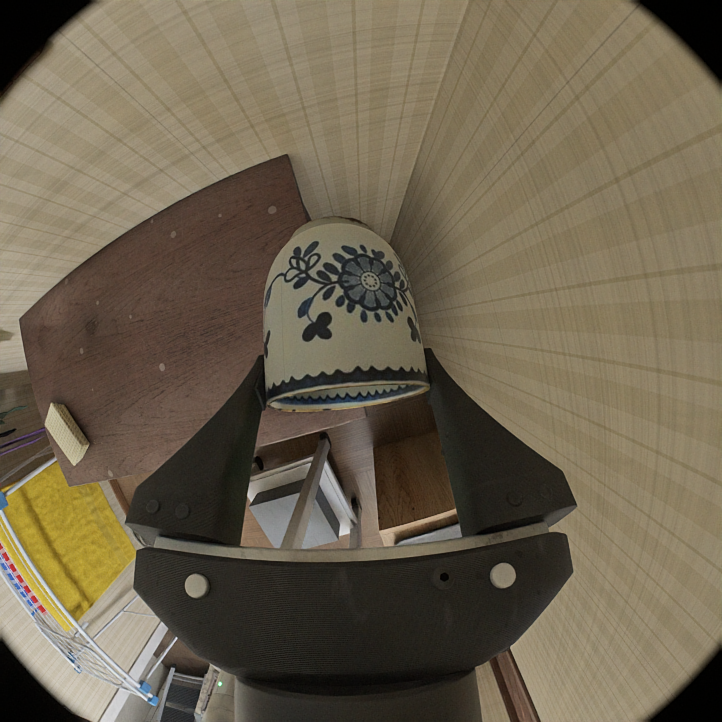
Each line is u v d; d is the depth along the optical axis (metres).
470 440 0.087
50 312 0.384
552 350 0.288
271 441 0.414
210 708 0.264
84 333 0.391
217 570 0.051
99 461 0.422
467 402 0.100
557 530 0.347
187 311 0.389
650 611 0.141
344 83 0.250
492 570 0.051
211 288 0.385
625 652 0.161
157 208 0.361
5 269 0.241
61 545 0.559
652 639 0.126
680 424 0.131
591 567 0.256
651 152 0.094
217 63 0.166
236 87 0.207
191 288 0.385
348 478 1.271
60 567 0.513
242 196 0.368
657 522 0.153
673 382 0.134
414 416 1.235
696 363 0.112
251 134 0.294
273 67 0.197
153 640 0.955
